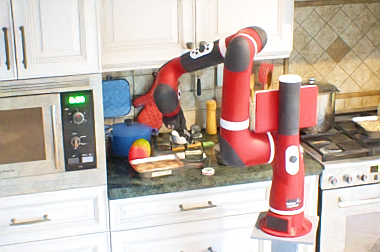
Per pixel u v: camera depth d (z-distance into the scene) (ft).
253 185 10.717
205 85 12.252
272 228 9.606
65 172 9.882
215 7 10.748
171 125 9.962
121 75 11.813
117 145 11.214
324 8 12.418
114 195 10.061
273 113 9.286
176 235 10.612
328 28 12.545
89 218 10.205
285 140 9.283
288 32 11.163
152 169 10.509
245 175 10.563
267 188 10.803
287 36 11.179
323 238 11.173
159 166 10.605
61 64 9.434
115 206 10.223
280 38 11.150
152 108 11.956
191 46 10.679
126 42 10.546
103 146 9.918
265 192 10.843
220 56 9.529
